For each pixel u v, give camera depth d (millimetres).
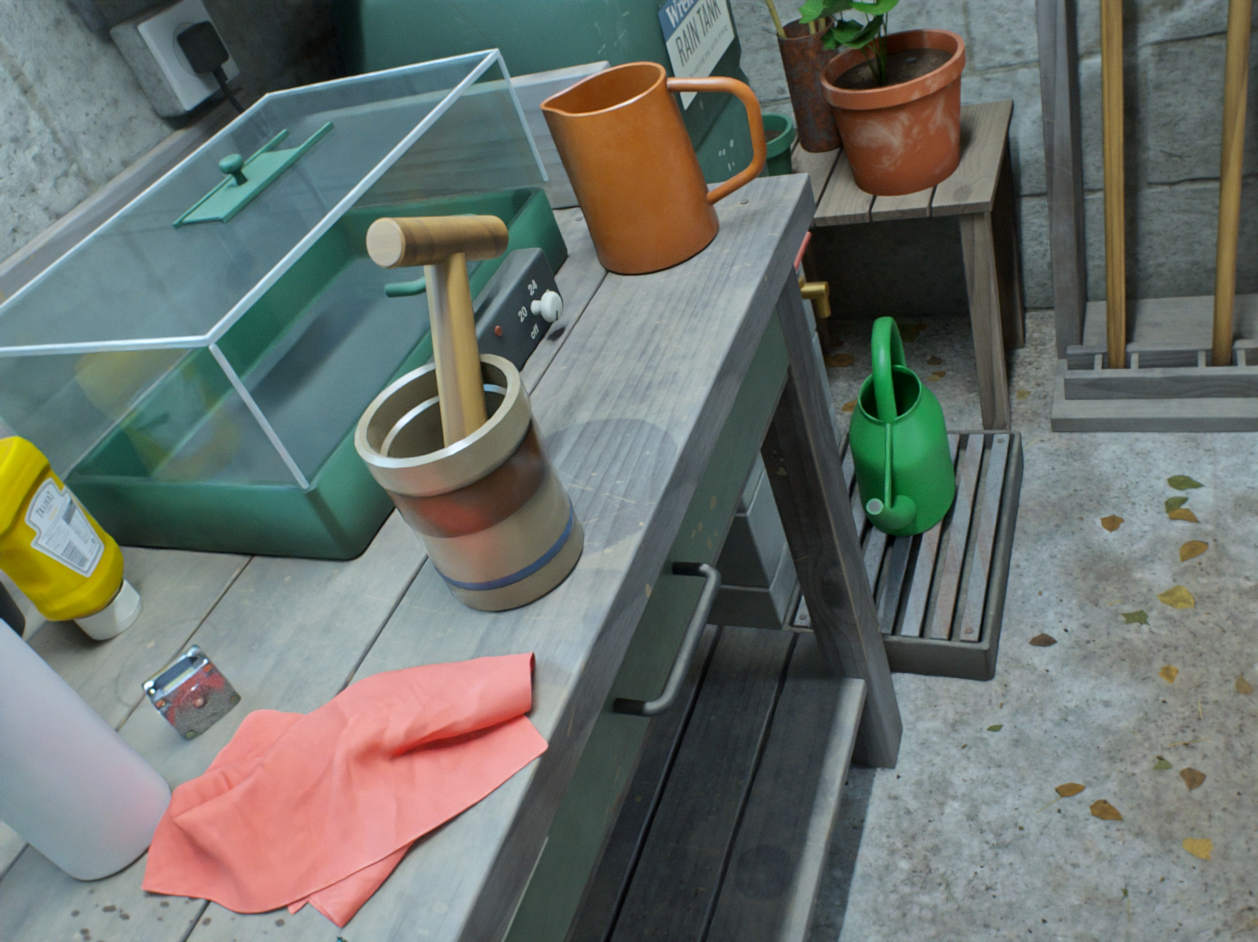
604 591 623
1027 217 1948
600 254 914
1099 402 1784
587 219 906
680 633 771
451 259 589
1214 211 1824
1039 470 1757
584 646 594
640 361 797
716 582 733
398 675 596
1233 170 1513
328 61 1249
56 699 530
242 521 727
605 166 840
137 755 586
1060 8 1500
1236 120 1470
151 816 577
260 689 649
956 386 1980
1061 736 1390
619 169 839
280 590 718
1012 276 1908
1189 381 1705
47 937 554
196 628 718
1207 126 1733
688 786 1269
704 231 890
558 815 617
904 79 1552
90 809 546
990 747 1408
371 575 700
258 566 747
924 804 1376
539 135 994
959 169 1617
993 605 1486
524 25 1055
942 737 1441
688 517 781
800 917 1108
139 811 570
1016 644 1516
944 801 1371
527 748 550
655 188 850
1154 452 1710
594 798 656
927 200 1577
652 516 664
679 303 843
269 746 605
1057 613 1535
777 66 1915
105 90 987
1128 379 1742
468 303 599
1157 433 1739
